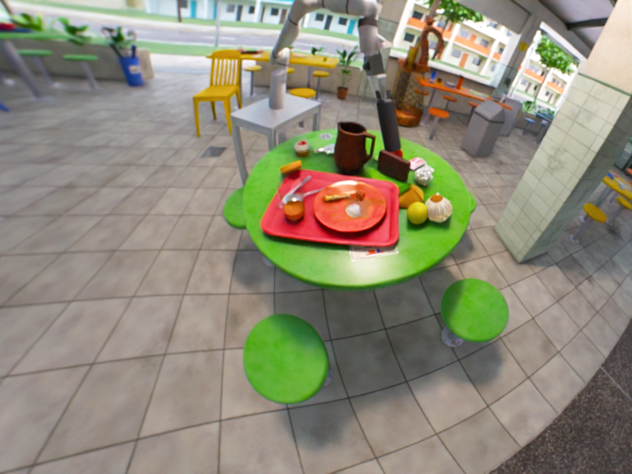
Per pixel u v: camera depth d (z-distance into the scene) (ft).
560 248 6.786
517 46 14.359
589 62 3.959
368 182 2.129
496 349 3.181
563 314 4.462
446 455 1.216
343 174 2.078
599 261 7.004
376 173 2.402
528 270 5.362
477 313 2.416
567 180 4.402
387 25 8.842
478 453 1.369
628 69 3.352
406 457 0.994
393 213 1.957
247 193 1.097
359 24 1.590
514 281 4.850
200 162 1.898
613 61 3.561
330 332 2.077
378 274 1.406
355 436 0.954
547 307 4.500
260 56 3.646
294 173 1.596
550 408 2.345
